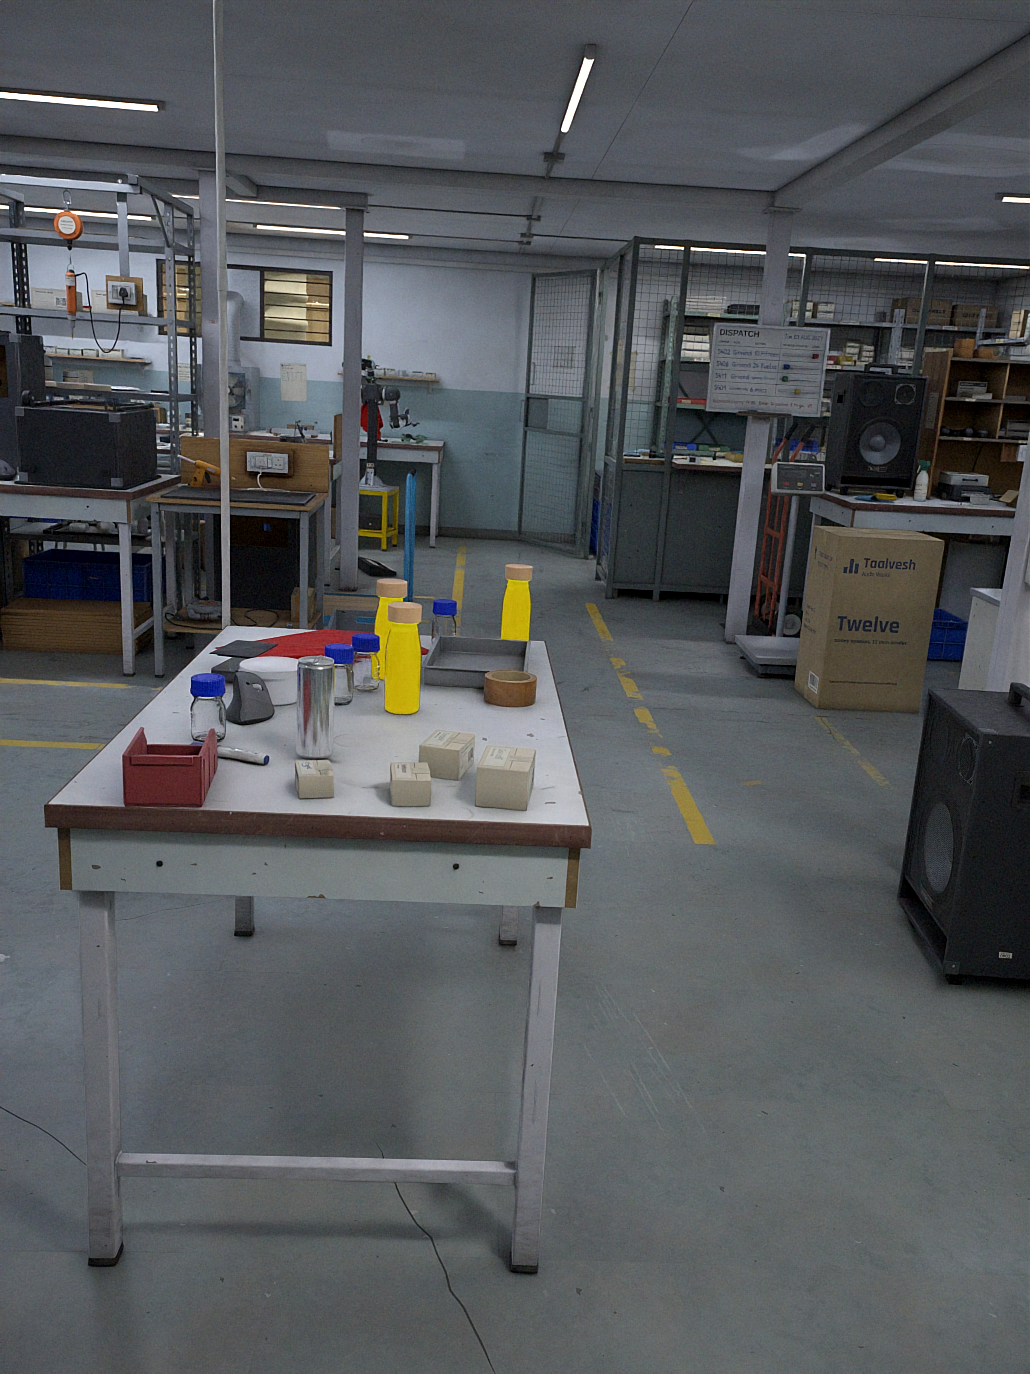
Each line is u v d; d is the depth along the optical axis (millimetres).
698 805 4006
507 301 9703
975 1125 2337
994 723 2769
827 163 5075
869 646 5267
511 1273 1879
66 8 3565
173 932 2912
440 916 3077
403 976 2763
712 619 7241
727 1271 1912
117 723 4520
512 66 3861
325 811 1657
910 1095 2420
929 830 3074
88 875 1665
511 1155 2157
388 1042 2491
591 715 5007
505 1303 1819
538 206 6699
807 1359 1753
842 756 4647
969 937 2816
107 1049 1756
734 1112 2325
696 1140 2232
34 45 4029
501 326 9752
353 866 1675
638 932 3054
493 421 9946
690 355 9494
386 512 9077
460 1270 1879
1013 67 3329
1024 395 6777
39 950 2792
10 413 5248
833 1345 1782
